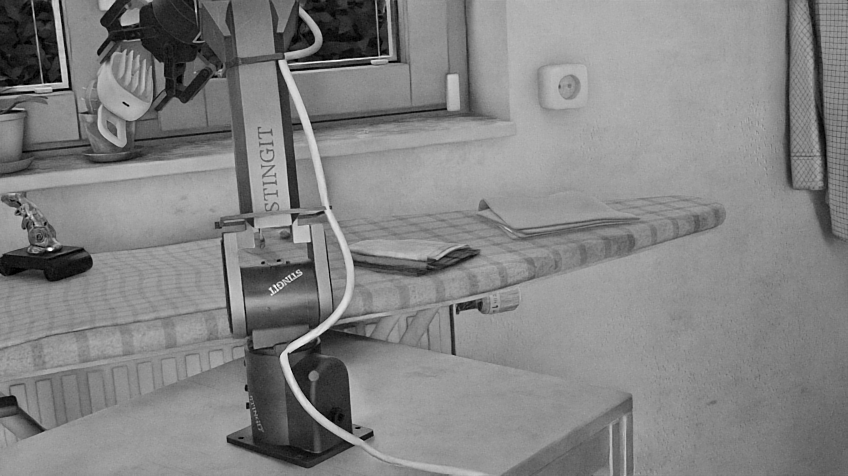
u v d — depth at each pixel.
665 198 1.590
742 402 2.083
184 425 1.001
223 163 1.603
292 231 0.929
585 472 0.970
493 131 1.756
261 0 0.914
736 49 1.931
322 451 0.916
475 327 1.838
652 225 1.437
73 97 1.659
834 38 1.839
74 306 1.200
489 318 1.845
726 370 2.054
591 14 1.812
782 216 2.037
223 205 1.640
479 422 0.971
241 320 0.905
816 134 1.909
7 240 1.535
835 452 2.196
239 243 0.920
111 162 1.579
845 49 1.823
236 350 1.598
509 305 1.758
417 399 1.032
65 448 0.964
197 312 1.157
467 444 0.927
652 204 1.555
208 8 0.908
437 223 1.511
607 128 1.863
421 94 1.868
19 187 1.504
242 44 0.904
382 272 1.274
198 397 1.068
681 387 2.022
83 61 1.655
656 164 1.913
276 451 0.922
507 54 1.770
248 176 0.910
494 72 1.821
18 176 1.503
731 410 2.076
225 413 1.024
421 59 1.856
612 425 0.994
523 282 1.309
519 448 0.913
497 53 1.802
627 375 1.972
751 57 1.946
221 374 1.128
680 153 1.927
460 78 1.909
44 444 0.976
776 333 2.083
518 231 1.413
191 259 1.380
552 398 1.016
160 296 1.220
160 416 1.025
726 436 2.083
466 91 1.917
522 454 0.902
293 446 0.930
